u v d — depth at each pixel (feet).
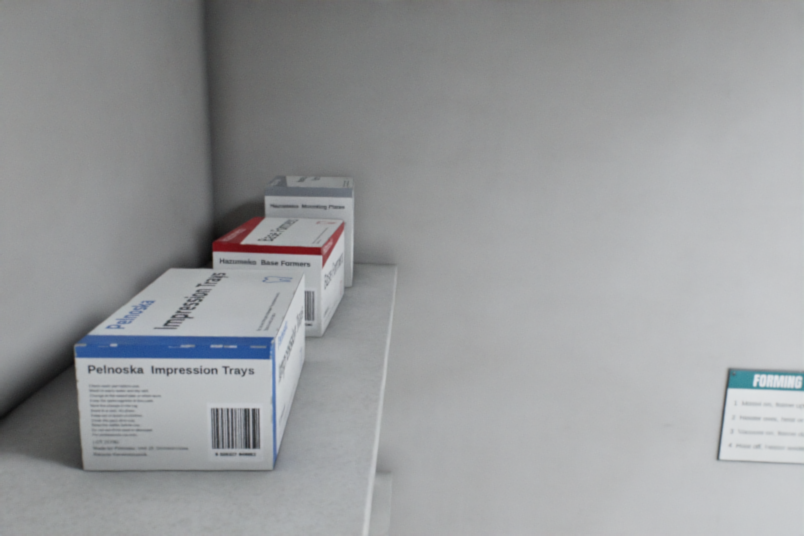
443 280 3.645
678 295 3.633
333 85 3.446
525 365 3.735
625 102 3.432
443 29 3.378
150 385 1.501
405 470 3.883
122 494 1.454
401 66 3.419
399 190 3.549
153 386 1.502
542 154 3.494
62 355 2.091
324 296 2.456
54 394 1.927
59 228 2.052
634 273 3.614
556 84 3.421
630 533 3.931
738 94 3.413
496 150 3.495
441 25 3.374
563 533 3.942
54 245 2.026
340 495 1.464
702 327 3.667
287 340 1.768
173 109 2.973
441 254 3.615
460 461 3.864
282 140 3.509
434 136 3.487
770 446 3.788
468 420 3.811
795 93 3.407
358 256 3.628
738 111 3.430
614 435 3.809
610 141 3.473
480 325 3.693
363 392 1.980
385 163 3.521
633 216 3.551
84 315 2.221
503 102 3.444
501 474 3.875
